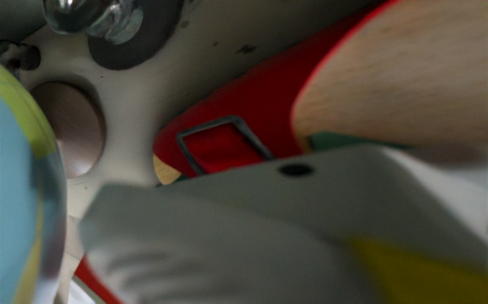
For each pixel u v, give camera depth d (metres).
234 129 0.106
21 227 0.054
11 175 0.056
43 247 0.063
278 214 0.060
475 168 0.060
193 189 0.090
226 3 0.141
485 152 0.060
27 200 0.059
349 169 0.058
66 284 1.895
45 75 0.269
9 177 0.055
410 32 0.092
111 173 0.237
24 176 0.060
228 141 0.102
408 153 0.067
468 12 0.087
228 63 0.146
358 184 0.055
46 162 0.076
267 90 0.099
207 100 0.133
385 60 0.097
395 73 0.097
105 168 0.241
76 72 0.233
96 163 0.236
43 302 0.065
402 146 0.073
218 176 0.085
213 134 0.109
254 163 0.098
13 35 0.267
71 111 0.229
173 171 0.168
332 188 0.057
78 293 0.404
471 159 0.060
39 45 0.262
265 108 0.097
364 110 0.105
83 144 0.231
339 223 0.051
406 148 0.072
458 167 0.061
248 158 0.098
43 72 0.270
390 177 0.053
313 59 0.090
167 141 0.142
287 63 0.099
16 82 0.097
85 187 0.273
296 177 0.064
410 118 0.100
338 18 0.119
